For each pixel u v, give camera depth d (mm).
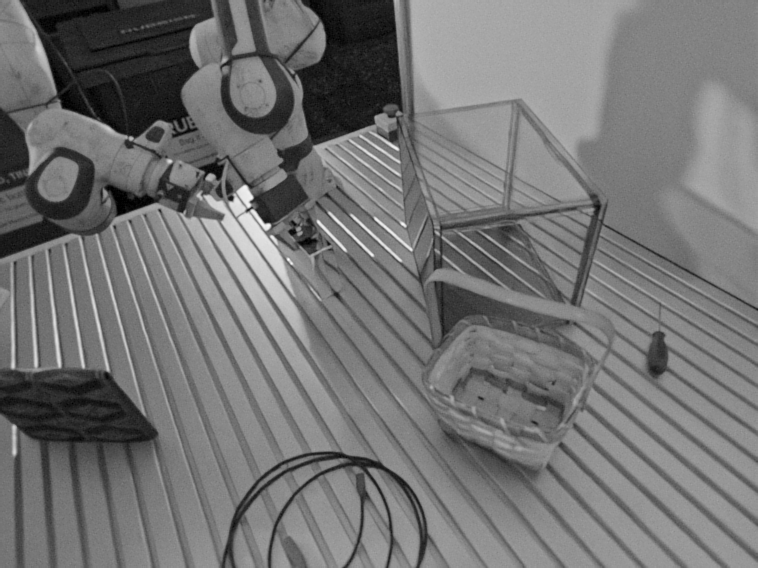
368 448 648
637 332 736
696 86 686
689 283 802
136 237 1083
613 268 846
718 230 749
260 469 627
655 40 707
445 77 1171
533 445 516
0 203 1411
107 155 753
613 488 568
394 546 554
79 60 1315
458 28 1057
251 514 585
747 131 654
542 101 941
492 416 517
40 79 754
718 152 699
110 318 872
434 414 677
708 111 686
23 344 843
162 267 971
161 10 1637
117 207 1808
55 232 1539
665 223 824
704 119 696
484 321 644
